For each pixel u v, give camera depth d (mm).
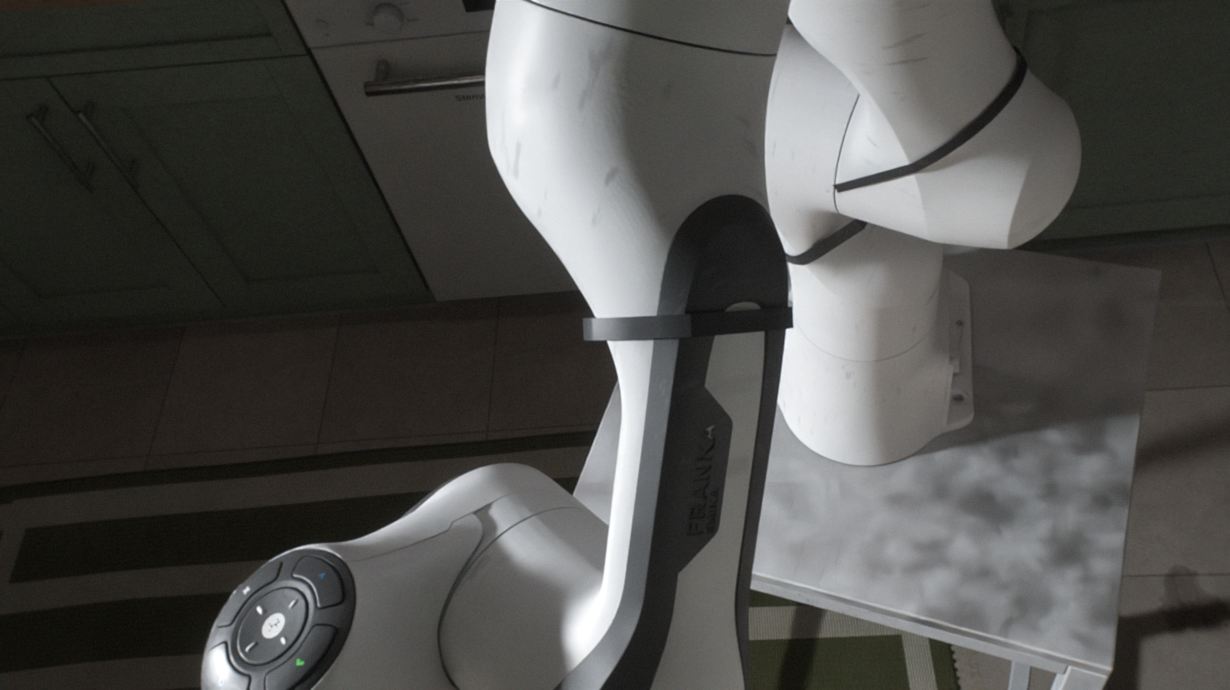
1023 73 697
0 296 2277
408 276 2205
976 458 1001
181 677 2028
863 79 667
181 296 2269
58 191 2038
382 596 474
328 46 1741
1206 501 1934
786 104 744
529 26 422
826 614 1913
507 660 473
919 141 689
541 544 499
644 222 415
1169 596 1860
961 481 992
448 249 2126
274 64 1777
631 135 415
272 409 2313
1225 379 2046
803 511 997
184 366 2405
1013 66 696
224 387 2360
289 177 1995
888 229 844
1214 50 1755
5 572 2196
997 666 1837
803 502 1002
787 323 440
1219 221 2056
